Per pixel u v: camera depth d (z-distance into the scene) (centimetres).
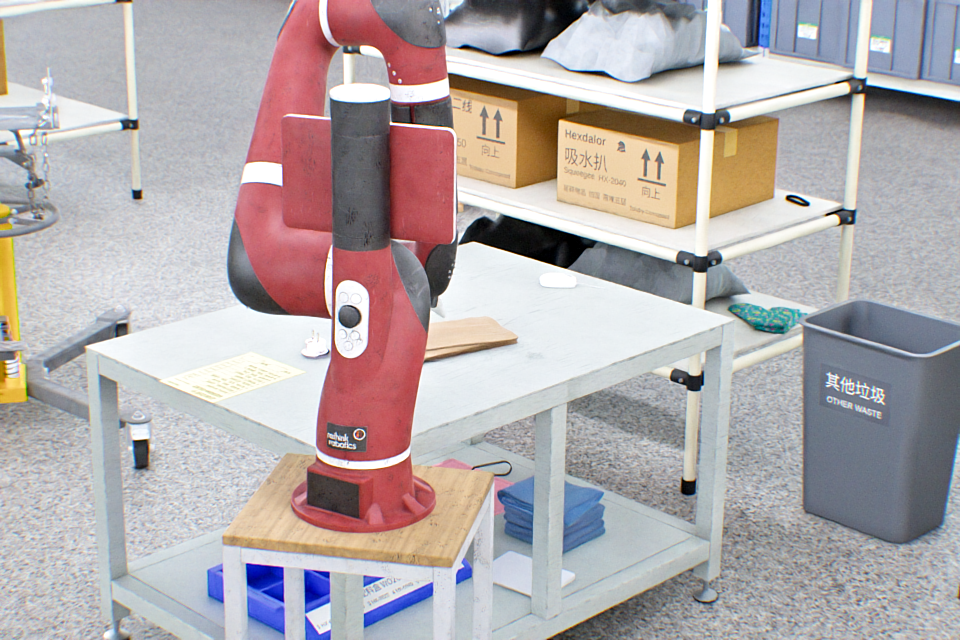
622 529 371.7
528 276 379.1
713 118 393.8
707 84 391.6
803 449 410.4
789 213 435.6
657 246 412.8
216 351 333.6
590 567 355.3
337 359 255.6
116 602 349.9
